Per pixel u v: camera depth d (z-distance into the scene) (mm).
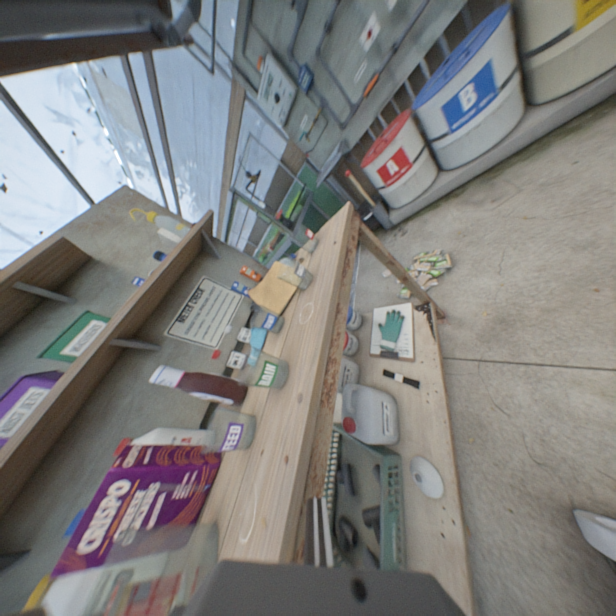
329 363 257
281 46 978
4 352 376
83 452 409
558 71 651
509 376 550
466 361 657
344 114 1173
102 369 426
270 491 199
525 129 779
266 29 936
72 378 331
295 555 164
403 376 644
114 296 512
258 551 174
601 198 547
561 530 377
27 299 391
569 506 382
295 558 164
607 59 580
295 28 864
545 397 476
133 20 856
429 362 599
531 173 753
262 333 508
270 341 455
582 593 331
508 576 402
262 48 1002
